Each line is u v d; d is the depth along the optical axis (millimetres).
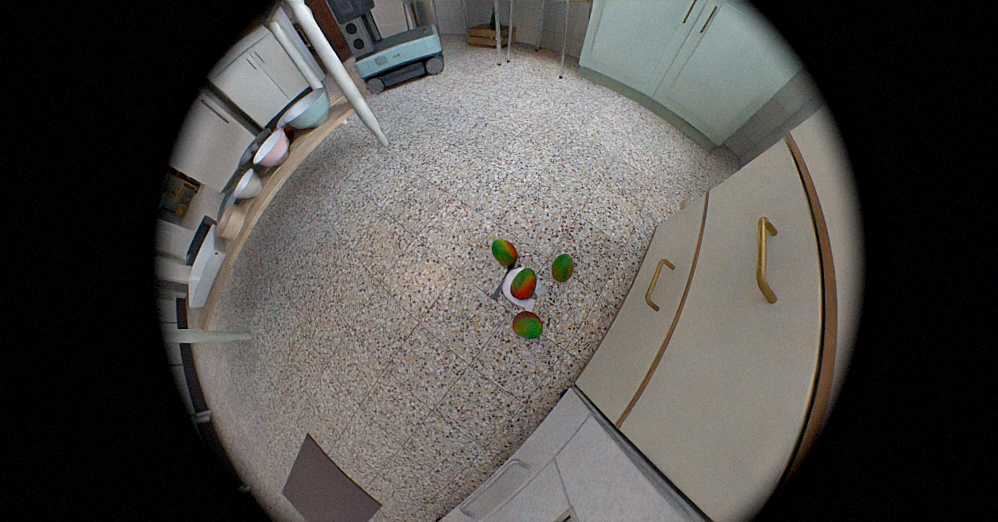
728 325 142
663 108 762
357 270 568
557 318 532
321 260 578
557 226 606
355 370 479
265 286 544
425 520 327
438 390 475
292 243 599
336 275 562
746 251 158
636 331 315
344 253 584
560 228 604
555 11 743
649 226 611
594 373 347
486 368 495
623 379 259
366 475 369
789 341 69
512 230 602
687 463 87
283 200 670
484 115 760
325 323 516
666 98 684
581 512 110
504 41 979
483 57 977
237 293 527
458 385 481
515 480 243
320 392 446
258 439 332
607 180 660
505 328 525
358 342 504
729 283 168
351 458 384
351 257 580
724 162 747
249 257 583
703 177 695
